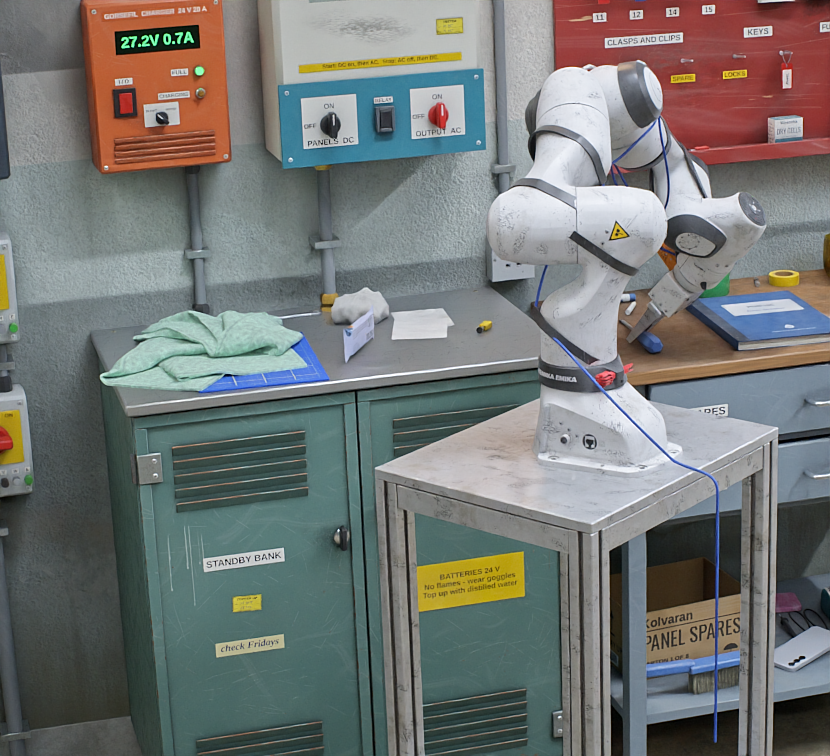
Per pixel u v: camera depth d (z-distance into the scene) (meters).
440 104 3.702
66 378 3.858
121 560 3.873
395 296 3.987
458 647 3.685
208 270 3.875
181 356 3.578
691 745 4.085
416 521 3.597
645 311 3.682
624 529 2.824
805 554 4.386
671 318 3.903
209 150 3.699
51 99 3.712
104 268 3.822
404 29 3.685
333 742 3.670
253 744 3.630
